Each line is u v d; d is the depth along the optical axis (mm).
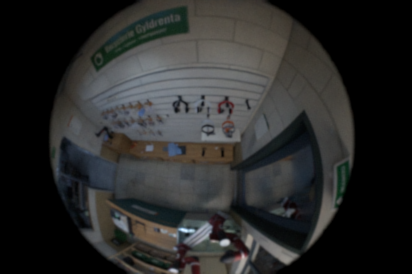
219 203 1935
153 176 2227
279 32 191
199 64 629
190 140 1924
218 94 894
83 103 709
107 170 2209
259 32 277
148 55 500
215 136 1390
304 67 227
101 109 963
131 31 231
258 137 1045
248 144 1343
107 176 2115
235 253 324
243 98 903
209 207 1900
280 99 599
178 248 719
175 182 2175
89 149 1228
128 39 289
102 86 624
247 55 496
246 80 700
